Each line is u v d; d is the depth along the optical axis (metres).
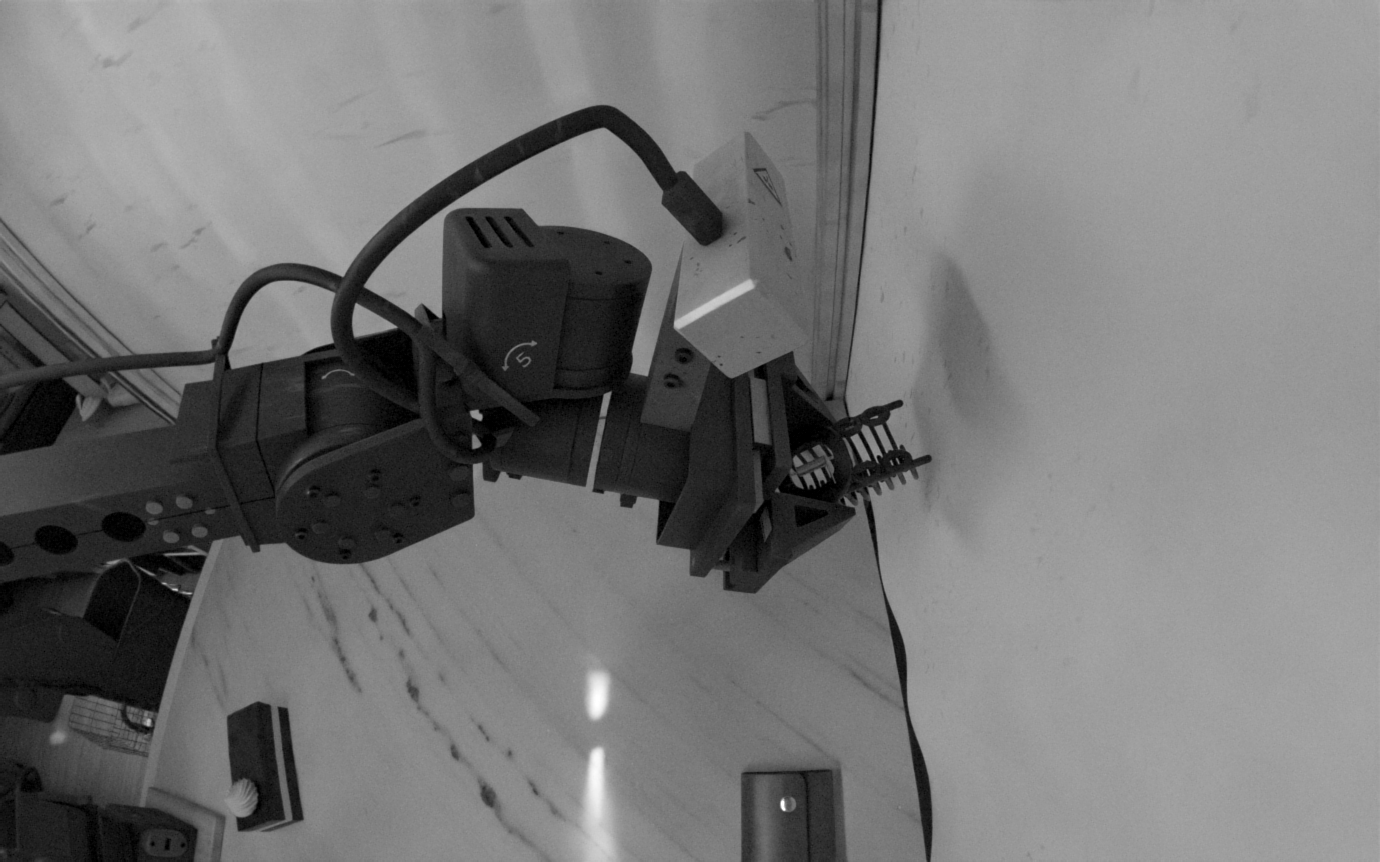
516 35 0.250
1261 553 0.072
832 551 0.440
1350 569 0.051
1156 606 0.104
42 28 0.138
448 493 0.178
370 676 0.417
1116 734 0.119
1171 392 0.101
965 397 0.221
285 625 0.457
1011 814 0.188
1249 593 0.074
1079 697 0.139
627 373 0.204
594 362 0.182
